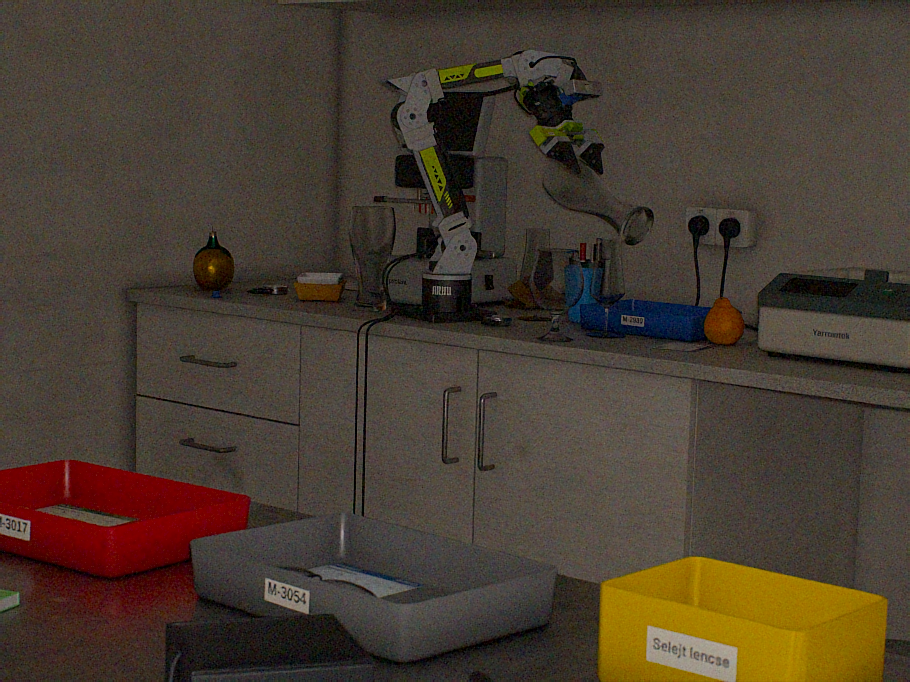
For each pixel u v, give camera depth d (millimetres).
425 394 3210
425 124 3272
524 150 3803
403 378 3243
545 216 3779
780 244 3405
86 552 1453
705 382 2856
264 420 3501
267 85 3987
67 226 3615
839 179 3312
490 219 3605
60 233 3604
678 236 3559
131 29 3686
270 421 3491
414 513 3250
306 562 1486
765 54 3396
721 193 3485
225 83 3893
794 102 3363
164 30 3751
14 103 3490
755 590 1258
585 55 3678
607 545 2962
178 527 1493
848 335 2804
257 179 3993
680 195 3548
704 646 1149
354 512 3279
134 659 1237
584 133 3332
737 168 3456
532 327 3237
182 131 3816
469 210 3590
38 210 3558
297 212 4096
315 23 4078
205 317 3595
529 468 3062
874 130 3257
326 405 3382
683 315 3279
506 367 3079
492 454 3115
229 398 3564
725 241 3417
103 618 1335
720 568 1277
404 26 4005
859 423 3262
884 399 2589
